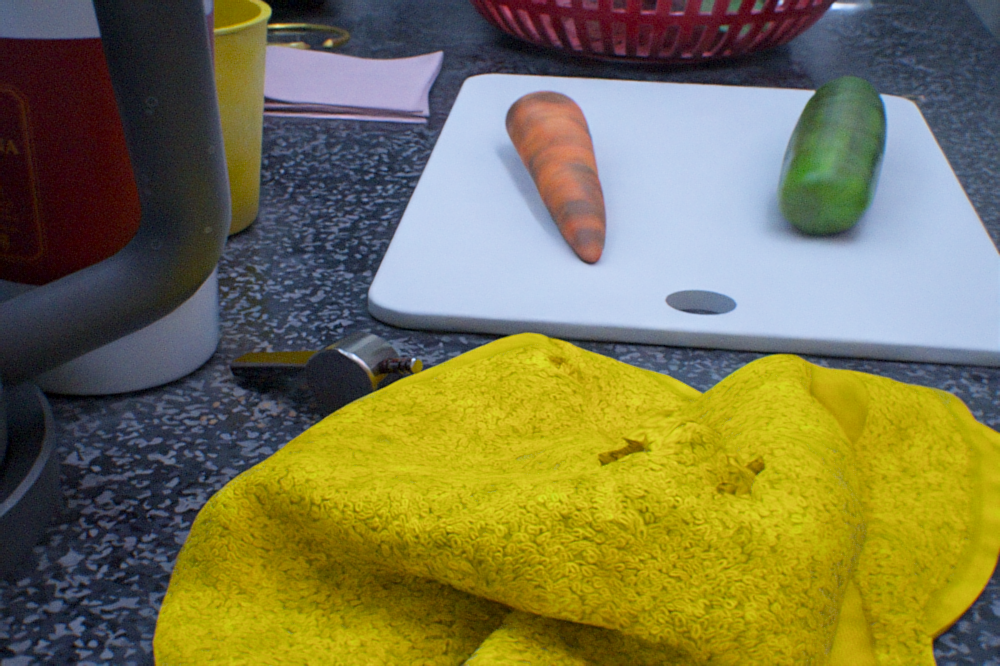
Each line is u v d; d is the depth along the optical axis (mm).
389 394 435
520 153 667
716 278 572
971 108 831
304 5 994
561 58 904
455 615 360
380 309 542
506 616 361
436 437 419
